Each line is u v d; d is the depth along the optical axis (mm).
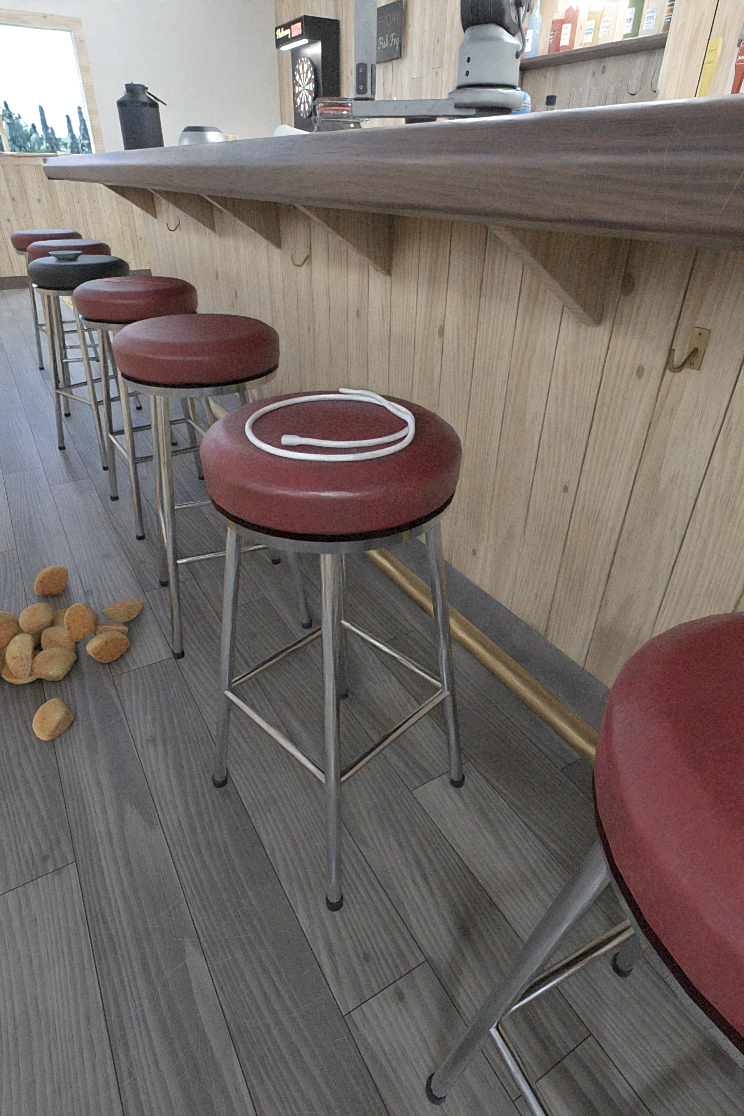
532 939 557
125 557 1929
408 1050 853
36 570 1860
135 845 1107
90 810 1166
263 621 1664
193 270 2947
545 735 1338
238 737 1321
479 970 940
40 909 1009
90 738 1313
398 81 4902
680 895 312
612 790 376
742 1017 294
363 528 715
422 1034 869
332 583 772
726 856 308
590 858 474
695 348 914
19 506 2211
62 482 2385
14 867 1069
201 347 1199
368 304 1678
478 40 985
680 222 481
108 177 2150
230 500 738
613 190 521
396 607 1726
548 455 1241
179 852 1096
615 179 516
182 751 1287
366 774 1244
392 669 1510
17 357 3953
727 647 439
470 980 928
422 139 726
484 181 643
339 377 1936
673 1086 823
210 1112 794
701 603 1026
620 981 930
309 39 5291
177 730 1335
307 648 1572
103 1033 865
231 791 1206
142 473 2466
